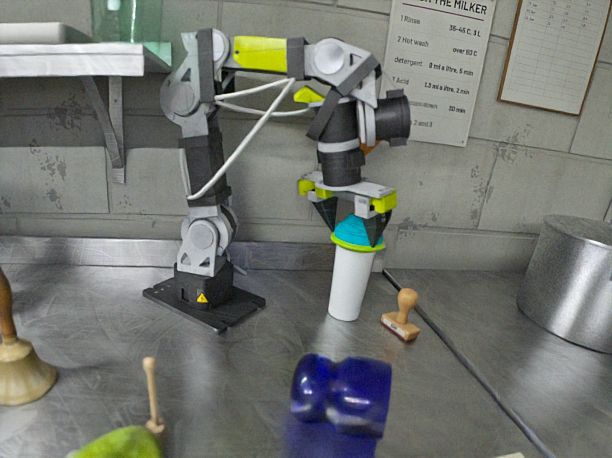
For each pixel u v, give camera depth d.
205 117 0.484
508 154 0.720
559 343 0.547
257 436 0.376
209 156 0.502
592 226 0.549
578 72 0.649
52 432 0.352
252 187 0.708
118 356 0.478
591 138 0.718
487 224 0.787
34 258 0.708
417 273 0.779
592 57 0.638
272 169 0.697
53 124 0.621
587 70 0.649
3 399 0.374
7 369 0.375
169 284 0.658
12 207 0.676
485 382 0.462
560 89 0.662
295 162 0.695
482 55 0.628
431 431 0.389
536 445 0.368
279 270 0.769
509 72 0.642
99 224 0.710
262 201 0.722
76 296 0.611
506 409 0.419
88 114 0.623
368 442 0.374
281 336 0.550
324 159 0.486
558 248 0.558
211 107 0.482
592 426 0.380
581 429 0.376
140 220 0.716
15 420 0.359
